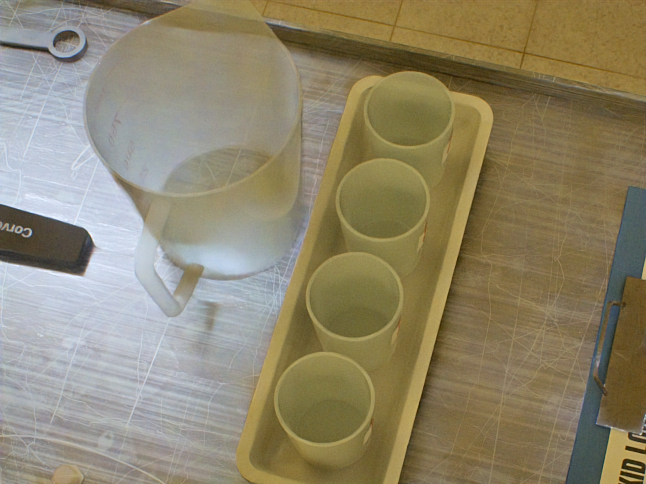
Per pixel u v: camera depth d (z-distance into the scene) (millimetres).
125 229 732
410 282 714
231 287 718
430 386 695
